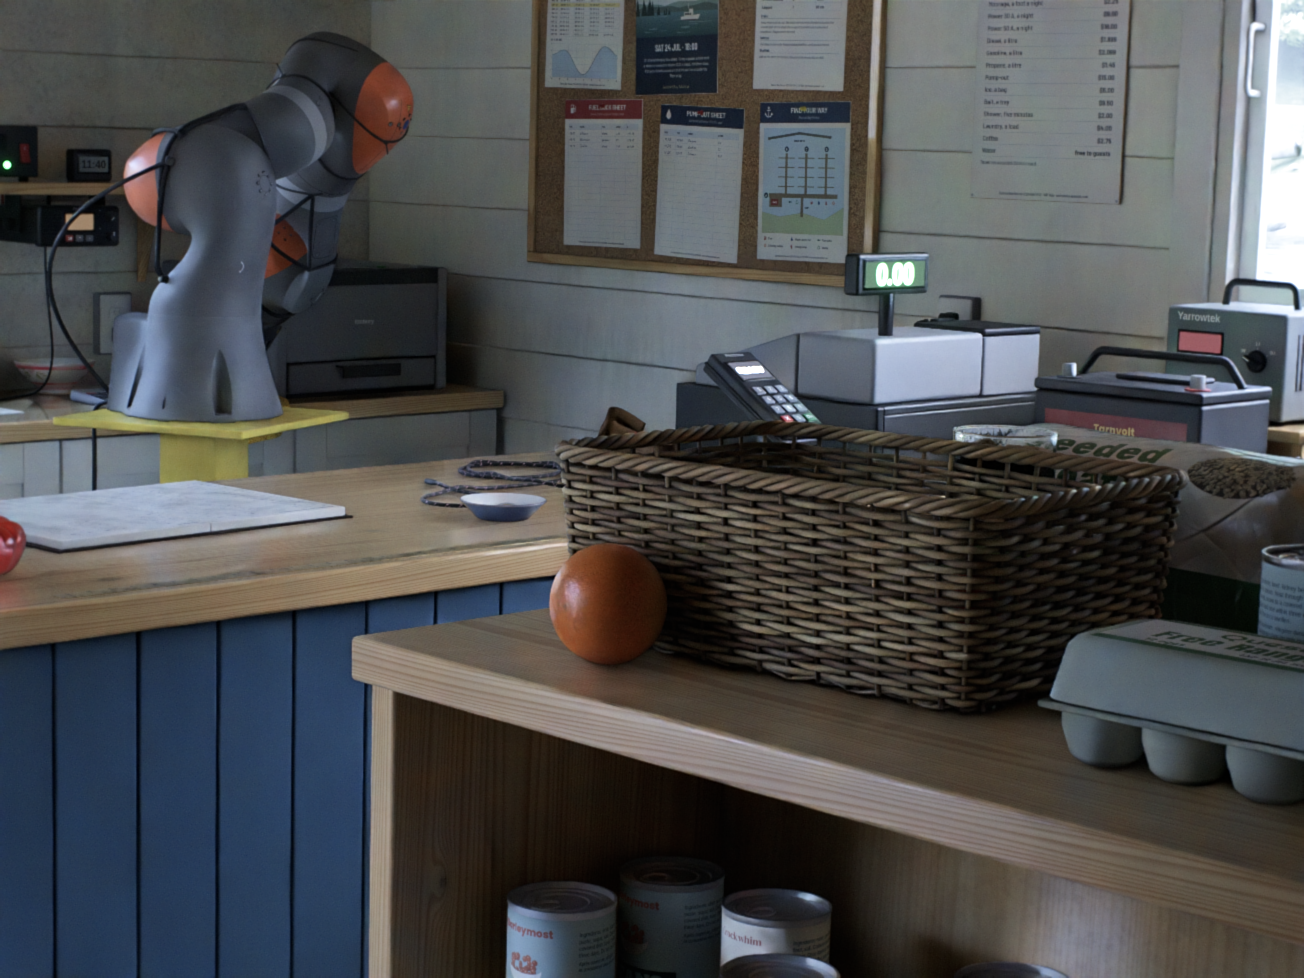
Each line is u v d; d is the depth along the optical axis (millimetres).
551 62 4884
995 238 4171
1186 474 1581
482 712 1554
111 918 2642
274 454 4691
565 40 4850
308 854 2814
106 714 2607
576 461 1620
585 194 4843
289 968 2816
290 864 2806
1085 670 1336
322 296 4788
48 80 4787
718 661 1578
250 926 2770
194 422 3794
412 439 4917
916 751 1373
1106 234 3998
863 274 3572
